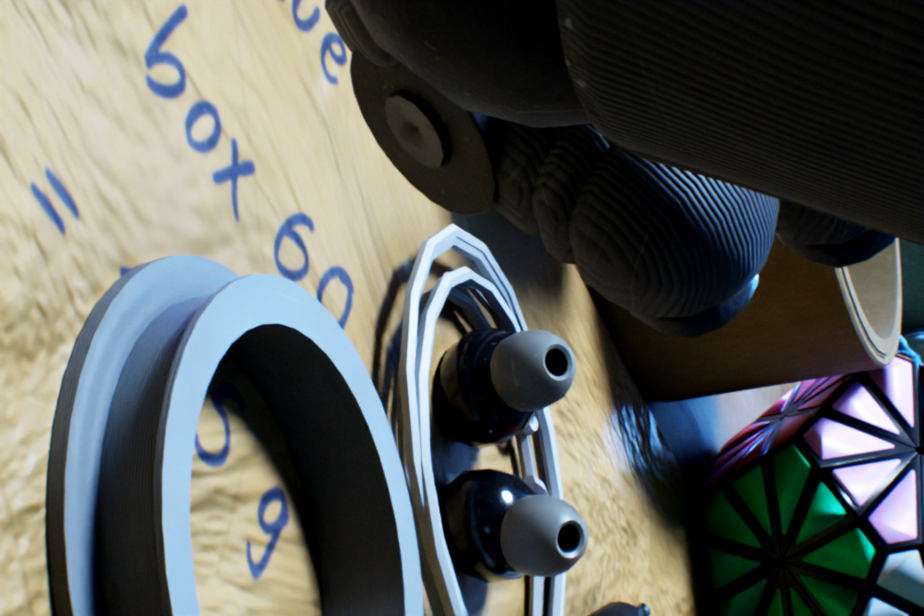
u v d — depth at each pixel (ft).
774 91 0.294
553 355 1.116
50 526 0.776
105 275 0.847
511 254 1.289
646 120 0.317
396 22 0.333
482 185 0.487
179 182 0.917
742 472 1.534
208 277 0.907
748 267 0.468
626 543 1.403
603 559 1.354
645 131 0.320
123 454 0.797
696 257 0.460
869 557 1.455
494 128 0.476
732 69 0.296
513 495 1.113
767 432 1.579
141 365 0.823
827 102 0.289
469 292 1.214
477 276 1.158
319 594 0.976
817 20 0.282
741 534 1.536
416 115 0.487
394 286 1.116
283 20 1.042
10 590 0.749
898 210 0.299
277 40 1.032
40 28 0.831
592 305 1.418
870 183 0.297
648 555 1.443
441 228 1.190
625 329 1.444
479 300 1.196
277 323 0.890
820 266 1.384
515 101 0.335
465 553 1.107
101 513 0.791
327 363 0.933
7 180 0.792
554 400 1.111
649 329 1.440
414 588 0.972
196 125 0.940
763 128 0.301
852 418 1.511
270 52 1.023
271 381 0.948
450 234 1.139
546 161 0.472
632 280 0.467
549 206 0.473
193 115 0.939
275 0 1.037
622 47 0.308
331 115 1.077
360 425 0.957
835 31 0.281
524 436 1.228
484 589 1.161
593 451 1.370
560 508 1.081
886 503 1.469
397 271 1.123
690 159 0.322
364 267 1.084
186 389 0.808
